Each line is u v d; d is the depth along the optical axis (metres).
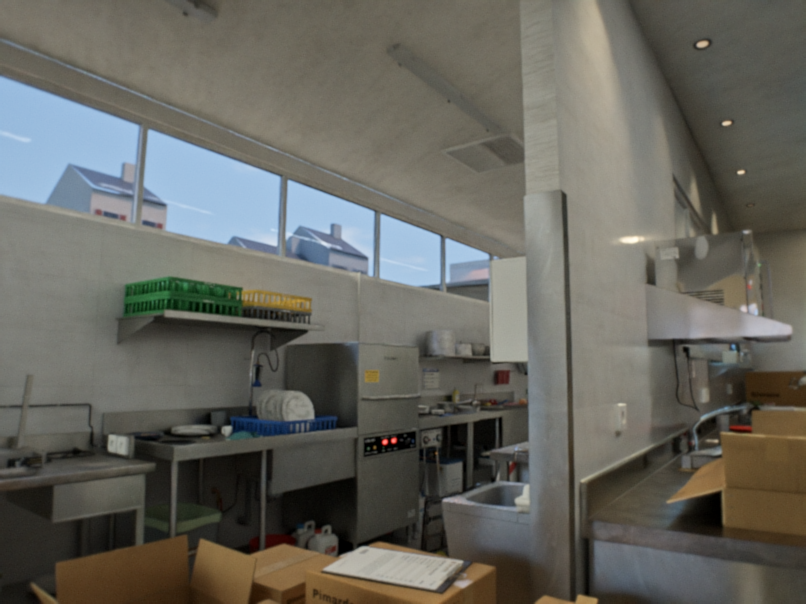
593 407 1.642
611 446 1.771
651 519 1.477
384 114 3.709
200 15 2.578
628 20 2.464
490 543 1.612
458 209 5.890
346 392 3.830
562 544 1.417
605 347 1.779
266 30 2.766
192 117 3.713
